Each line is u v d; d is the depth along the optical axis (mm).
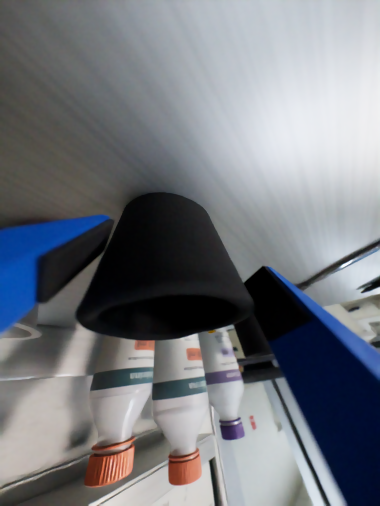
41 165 76
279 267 180
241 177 91
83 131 67
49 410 204
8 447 169
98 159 76
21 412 188
